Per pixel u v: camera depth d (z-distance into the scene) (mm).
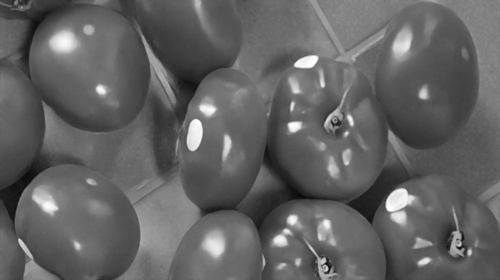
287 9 722
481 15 719
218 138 590
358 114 634
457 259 615
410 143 655
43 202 594
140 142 702
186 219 689
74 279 603
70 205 591
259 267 585
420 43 628
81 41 640
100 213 597
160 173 698
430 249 613
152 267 682
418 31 632
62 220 587
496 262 617
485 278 614
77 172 621
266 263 625
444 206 621
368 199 690
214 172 596
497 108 703
